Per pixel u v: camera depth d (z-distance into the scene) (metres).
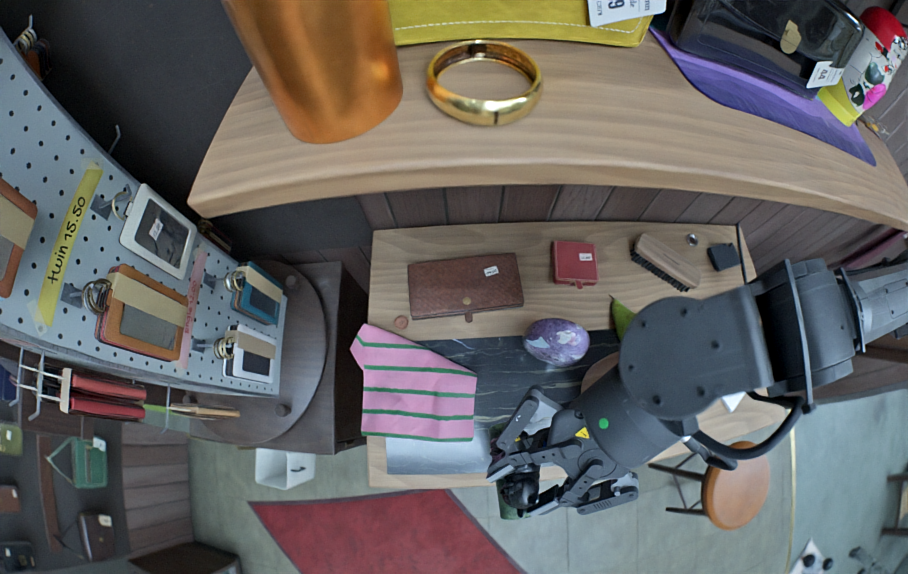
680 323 0.136
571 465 0.242
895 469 0.947
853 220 0.541
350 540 1.134
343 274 0.732
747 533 1.057
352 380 0.762
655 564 1.064
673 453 0.470
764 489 0.774
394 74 0.141
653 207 0.575
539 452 0.243
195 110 0.287
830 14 0.090
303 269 0.720
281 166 0.146
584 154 0.146
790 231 0.637
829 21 0.096
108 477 0.693
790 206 0.529
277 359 0.587
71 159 0.151
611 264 0.586
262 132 0.157
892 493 0.876
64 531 0.372
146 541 0.763
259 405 0.568
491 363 0.528
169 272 0.285
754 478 0.791
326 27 0.094
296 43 0.095
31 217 0.096
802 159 0.157
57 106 0.114
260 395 0.512
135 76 0.206
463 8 0.155
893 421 1.100
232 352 0.380
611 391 0.208
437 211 0.577
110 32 0.140
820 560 0.852
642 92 0.166
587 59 0.176
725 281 0.574
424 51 0.178
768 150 0.156
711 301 0.126
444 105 0.146
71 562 0.331
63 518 0.395
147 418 0.901
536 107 0.157
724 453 0.147
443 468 0.473
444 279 0.554
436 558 1.116
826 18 0.096
